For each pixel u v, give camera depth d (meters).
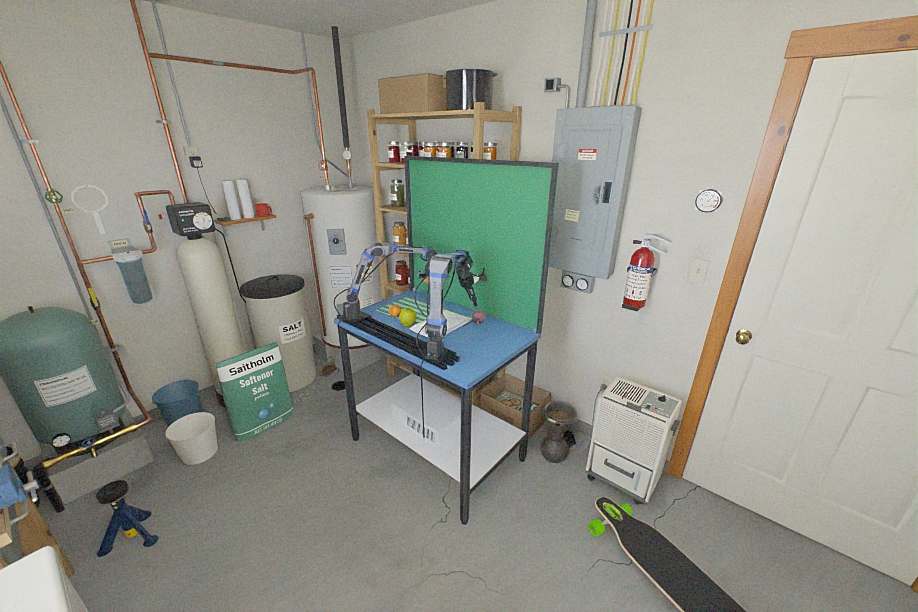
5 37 1.787
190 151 2.393
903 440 1.562
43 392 1.904
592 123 1.858
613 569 1.758
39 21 1.849
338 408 2.789
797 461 1.822
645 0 1.660
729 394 1.925
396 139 2.870
